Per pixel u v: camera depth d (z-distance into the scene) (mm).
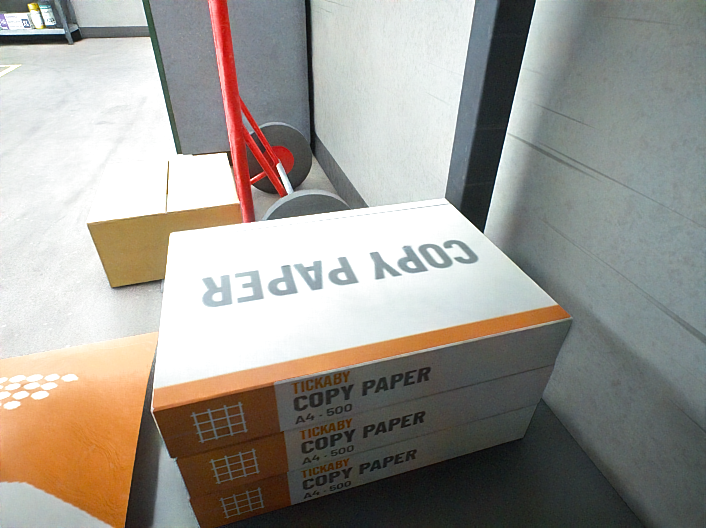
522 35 388
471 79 420
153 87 2526
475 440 382
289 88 1431
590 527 342
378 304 329
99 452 325
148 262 924
